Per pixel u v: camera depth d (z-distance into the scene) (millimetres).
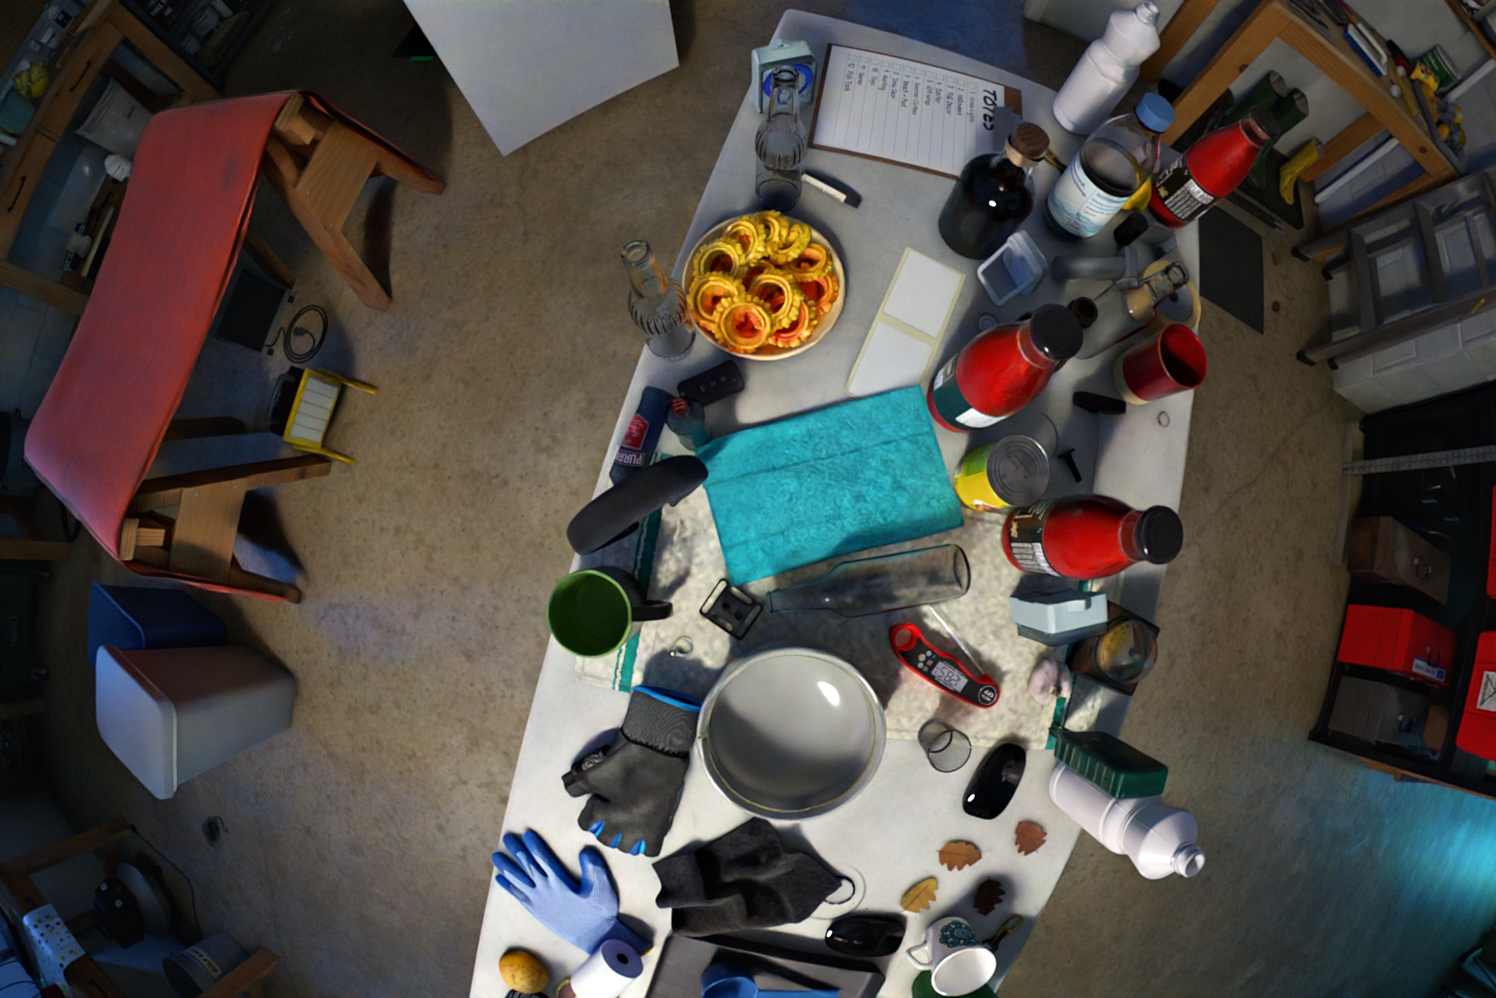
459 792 1332
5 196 721
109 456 733
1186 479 1377
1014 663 626
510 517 1405
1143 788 416
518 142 1428
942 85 709
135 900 1038
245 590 1092
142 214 837
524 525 1403
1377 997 1009
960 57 720
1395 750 1066
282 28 1675
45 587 1419
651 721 584
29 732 1340
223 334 1249
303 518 1418
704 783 624
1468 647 723
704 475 554
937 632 633
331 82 1600
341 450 1436
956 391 554
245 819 1317
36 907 556
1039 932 1248
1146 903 1239
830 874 602
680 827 618
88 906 978
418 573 1395
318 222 1085
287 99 775
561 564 1391
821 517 647
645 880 611
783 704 615
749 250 645
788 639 591
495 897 609
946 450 658
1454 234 772
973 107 704
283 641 1381
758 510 649
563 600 594
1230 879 1228
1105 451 654
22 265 1125
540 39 1127
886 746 624
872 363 669
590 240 1479
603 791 590
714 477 652
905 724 623
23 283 944
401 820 1322
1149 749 1300
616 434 669
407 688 1364
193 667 1062
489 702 1358
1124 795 418
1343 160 1279
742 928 560
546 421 1429
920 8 1560
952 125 701
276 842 1310
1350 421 1352
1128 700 621
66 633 1395
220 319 1219
